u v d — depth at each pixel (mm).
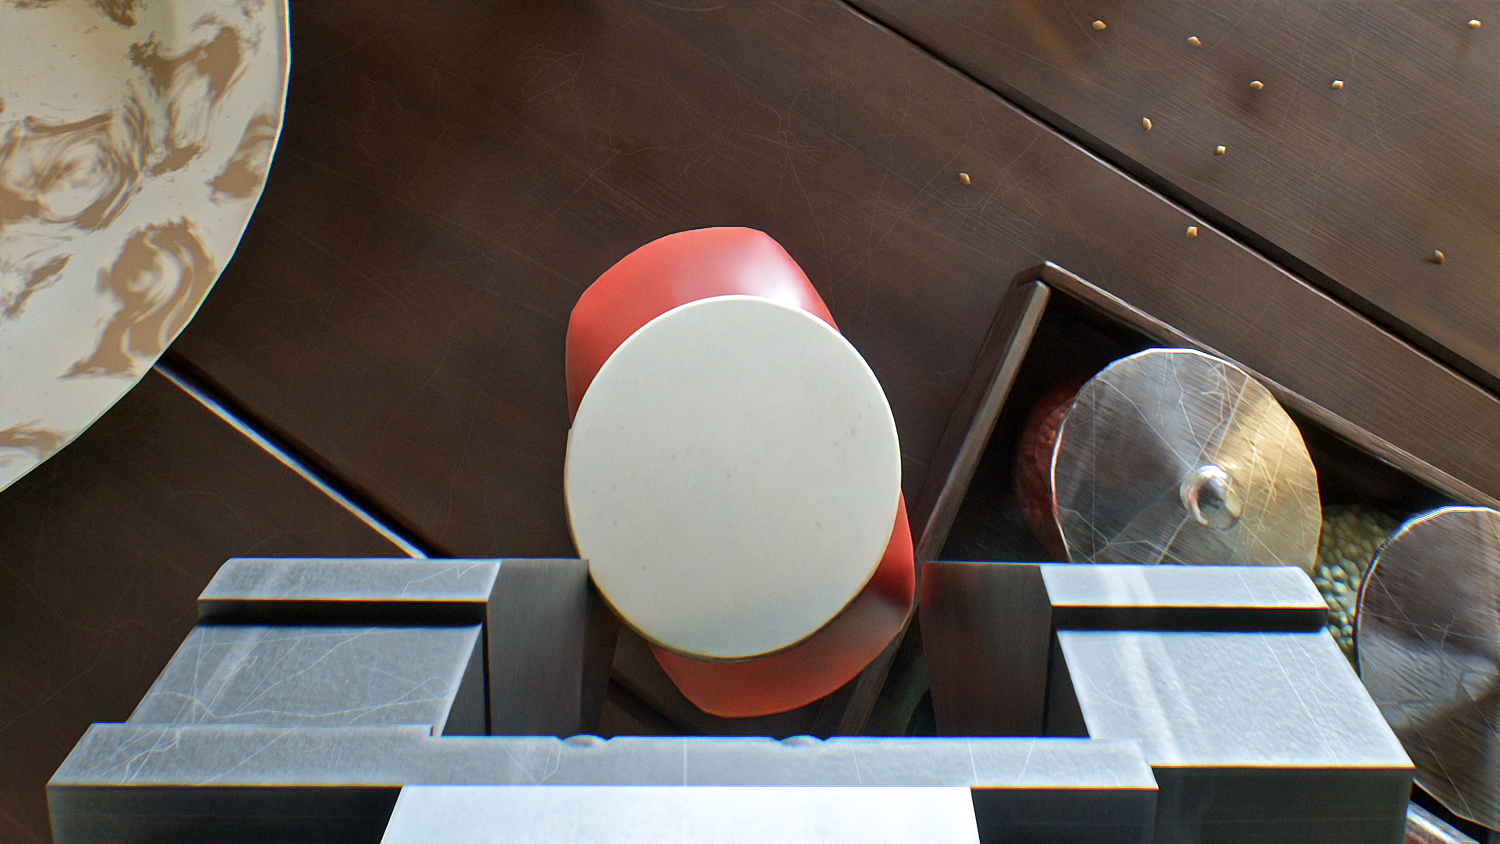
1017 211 332
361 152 326
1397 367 323
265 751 77
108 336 284
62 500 289
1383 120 350
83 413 276
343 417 300
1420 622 230
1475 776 221
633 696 284
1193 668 91
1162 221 334
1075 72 349
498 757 77
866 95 342
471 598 94
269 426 300
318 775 75
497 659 98
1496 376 324
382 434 299
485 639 94
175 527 288
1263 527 234
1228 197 338
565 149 330
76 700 273
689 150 332
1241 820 83
